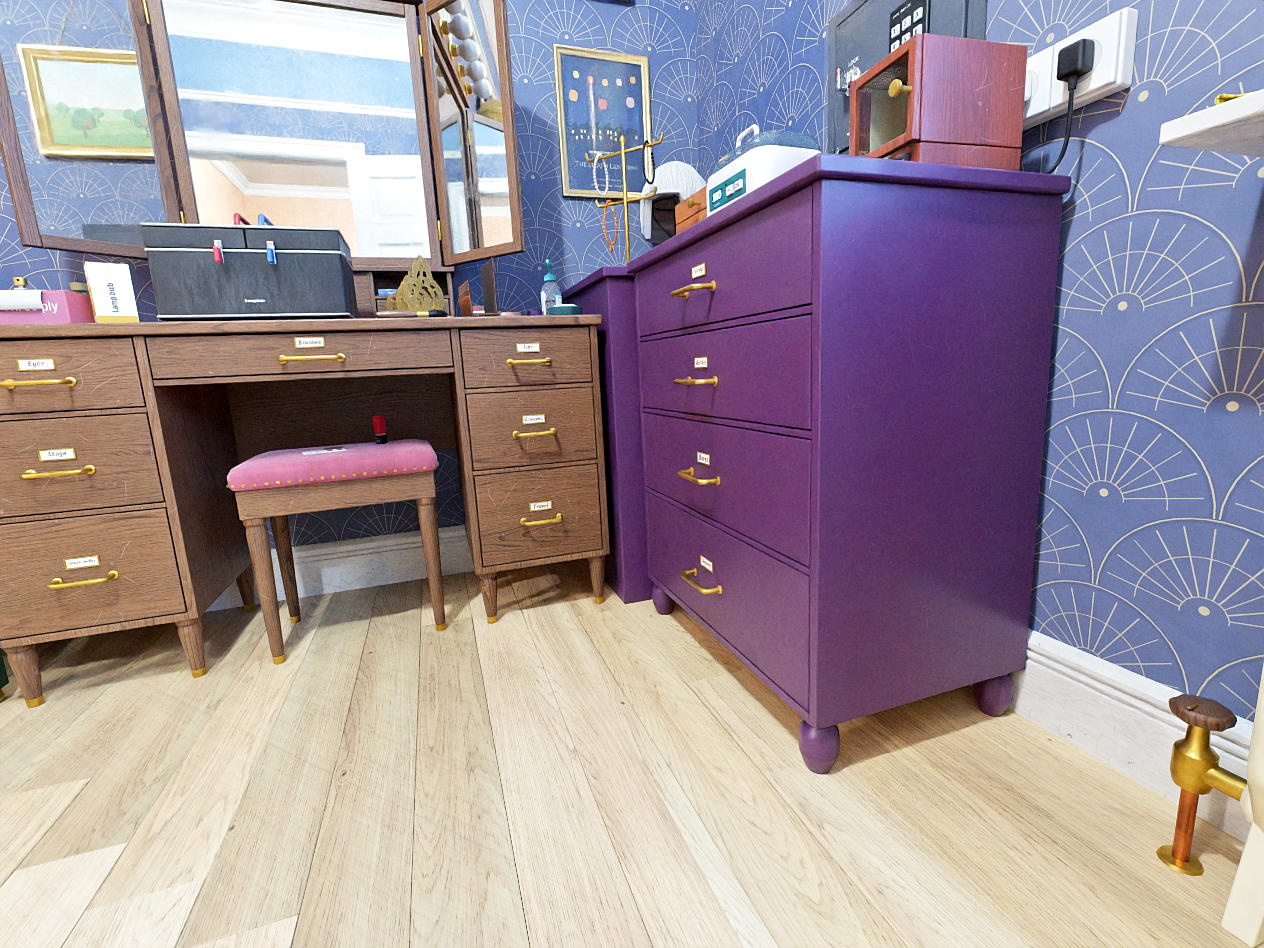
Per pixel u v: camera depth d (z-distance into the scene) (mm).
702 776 882
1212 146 591
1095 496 858
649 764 915
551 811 827
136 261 1464
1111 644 858
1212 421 719
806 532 807
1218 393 711
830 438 764
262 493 1226
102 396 1110
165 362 1135
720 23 1697
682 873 715
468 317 1300
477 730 1023
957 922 636
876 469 798
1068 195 849
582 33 1734
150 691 1207
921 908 655
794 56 1399
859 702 855
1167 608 786
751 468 931
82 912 699
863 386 769
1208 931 613
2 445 1072
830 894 678
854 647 835
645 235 1755
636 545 1520
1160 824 753
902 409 797
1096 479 854
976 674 932
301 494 1255
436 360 1302
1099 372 835
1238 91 665
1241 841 721
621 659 1249
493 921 664
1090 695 878
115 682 1251
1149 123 748
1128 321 794
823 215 709
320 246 1201
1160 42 728
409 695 1147
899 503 821
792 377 800
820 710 832
